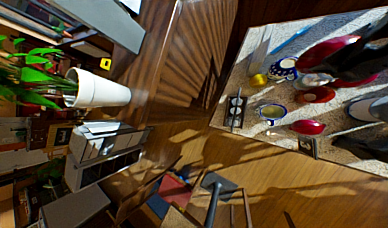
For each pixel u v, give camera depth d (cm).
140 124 32.8
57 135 142.7
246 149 106.8
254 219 103.2
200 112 87.2
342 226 76.7
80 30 171.0
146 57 31.1
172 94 42.2
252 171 104.2
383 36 13.4
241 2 65.1
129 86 35.1
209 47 52.4
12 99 17.7
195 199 134.4
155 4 29.4
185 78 45.5
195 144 134.8
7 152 278.1
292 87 36.4
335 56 11.5
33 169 333.3
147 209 178.1
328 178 80.0
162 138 162.3
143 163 183.6
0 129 254.4
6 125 259.0
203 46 47.1
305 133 30.6
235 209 111.6
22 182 324.6
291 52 36.6
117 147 127.6
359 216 73.1
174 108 48.2
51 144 143.9
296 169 88.7
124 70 36.6
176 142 149.4
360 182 72.9
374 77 24.7
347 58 10.8
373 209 70.3
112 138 120.5
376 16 28.3
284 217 92.3
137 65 33.1
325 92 32.7
